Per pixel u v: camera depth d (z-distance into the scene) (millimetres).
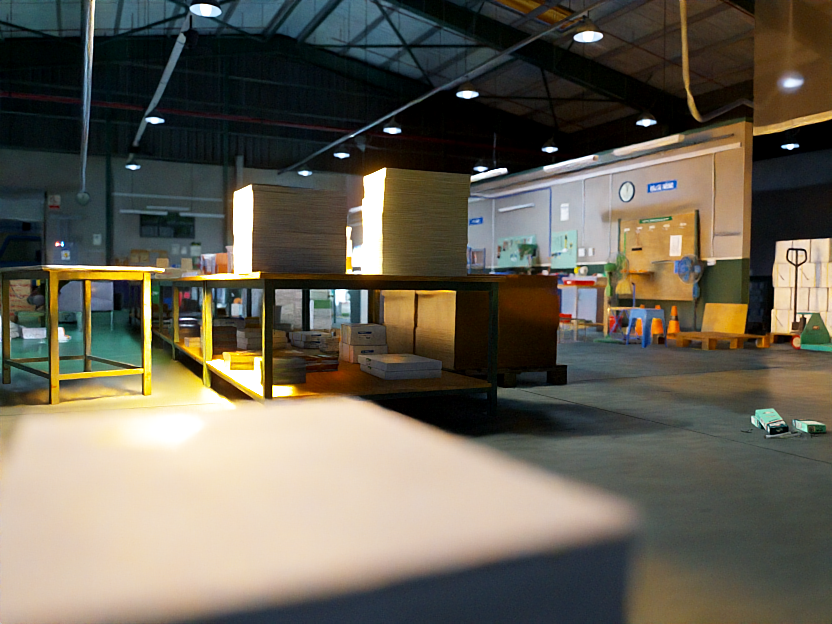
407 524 395
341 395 3403
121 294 18149
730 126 9550
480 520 402
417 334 5215
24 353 6821
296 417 724
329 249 3511
